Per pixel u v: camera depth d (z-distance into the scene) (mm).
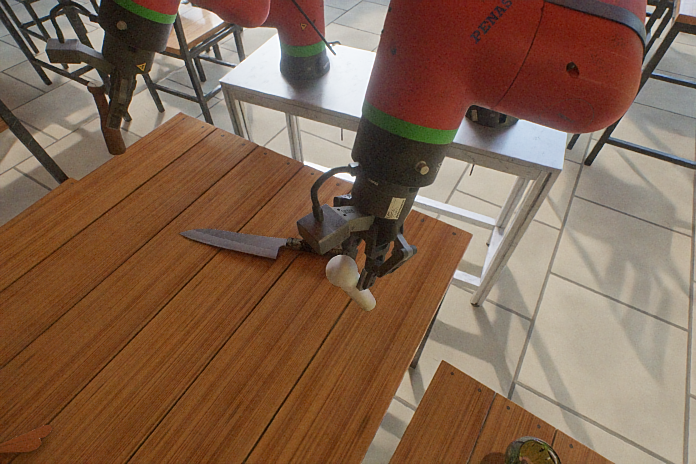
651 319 1389
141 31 577
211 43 1874
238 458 496
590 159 1878
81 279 666
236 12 609
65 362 575
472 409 782
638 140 2034
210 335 601
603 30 299
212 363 573
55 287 656
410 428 760
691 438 1147
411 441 746
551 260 1552
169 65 2539
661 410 1196
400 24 319
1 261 690
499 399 794
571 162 1925
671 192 1792
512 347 1324
